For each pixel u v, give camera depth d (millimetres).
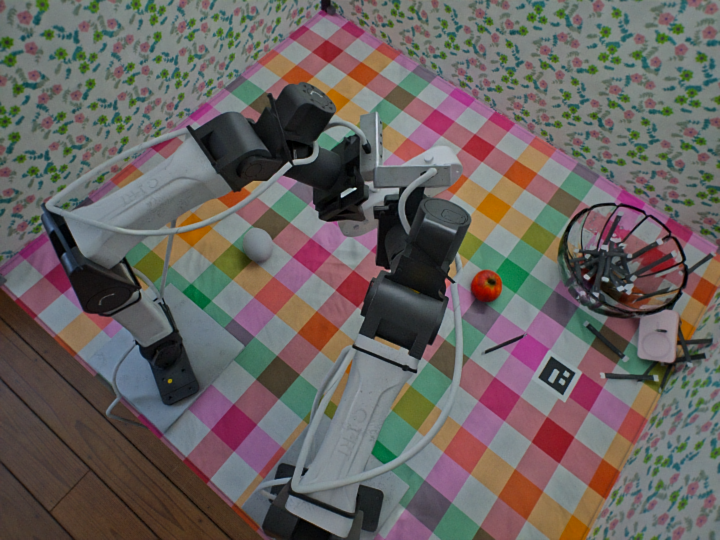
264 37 1282
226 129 581
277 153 613
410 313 479
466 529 889
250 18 1199
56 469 1650
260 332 1017
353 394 473
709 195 1072
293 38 1358
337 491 459
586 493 923
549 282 1095
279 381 979
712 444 752
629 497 856
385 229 618
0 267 1048
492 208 1166
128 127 1098
